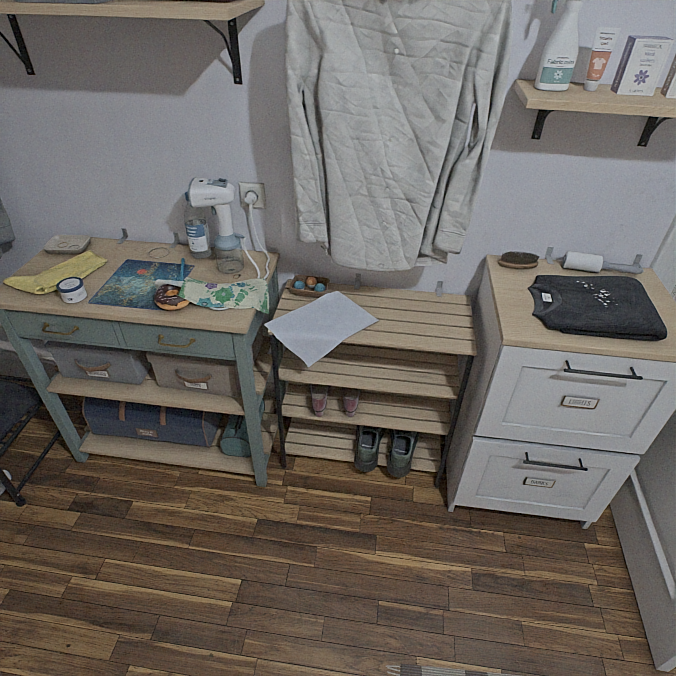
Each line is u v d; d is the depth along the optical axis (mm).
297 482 1867
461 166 1167
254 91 1336
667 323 1272
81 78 1376
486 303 1477
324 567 1618
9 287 1452
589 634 1472
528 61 1202
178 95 1370
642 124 1256
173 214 1620
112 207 1635
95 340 1457
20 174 1601
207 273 1528
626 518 1672
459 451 1676
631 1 1098
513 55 1198
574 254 1440
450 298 1618
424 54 1034
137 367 1631
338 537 1700
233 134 1421
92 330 1431
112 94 1393
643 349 1189
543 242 1504
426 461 1862
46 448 1884
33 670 1374
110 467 1904
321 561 1634
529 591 1568
